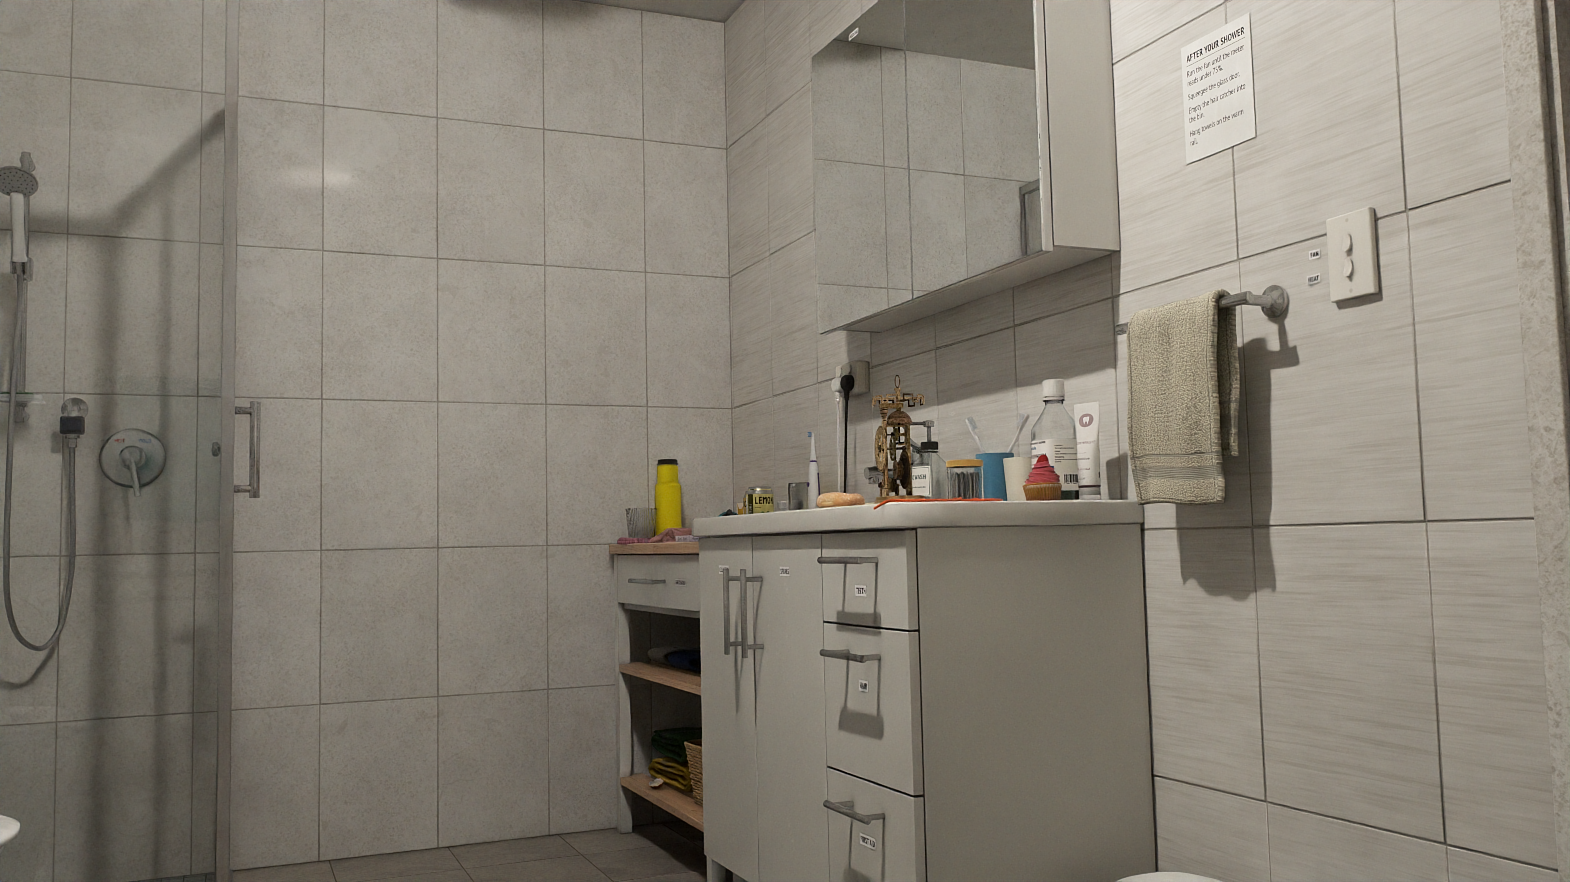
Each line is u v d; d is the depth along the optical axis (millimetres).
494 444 3565
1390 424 1667
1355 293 1708
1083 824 2021
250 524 3299
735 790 2570
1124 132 2171
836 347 3194
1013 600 2003
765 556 2439
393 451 3456
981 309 2579
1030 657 2007
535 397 3622
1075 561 2055
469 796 3461
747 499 3059
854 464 3096
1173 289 2055
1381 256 1684
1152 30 2108
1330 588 1755
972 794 1946
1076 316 2289
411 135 3544
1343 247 1720
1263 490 1871
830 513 2146
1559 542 1440
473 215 3594
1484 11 1549
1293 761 1813
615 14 3811
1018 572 2011
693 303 3835
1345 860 1727
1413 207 1639
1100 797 2037
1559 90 1460
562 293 3678
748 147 3755
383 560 3423
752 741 2489
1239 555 1914
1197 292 2004
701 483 3799
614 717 3637
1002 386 2506
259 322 3348
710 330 3850
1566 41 1470
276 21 3426
